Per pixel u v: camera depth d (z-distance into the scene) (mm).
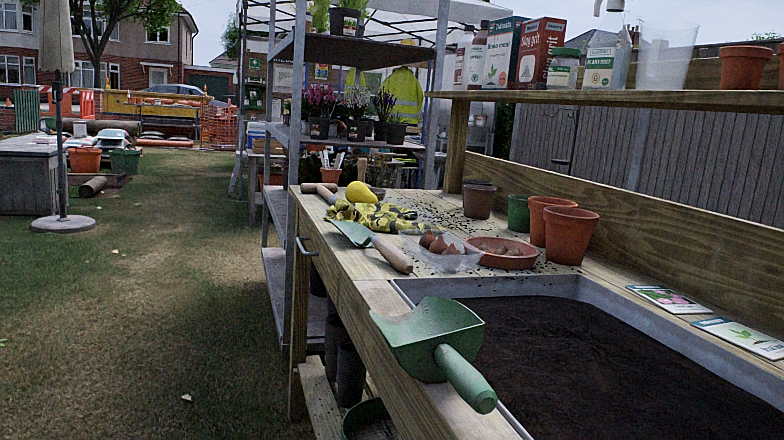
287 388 2017
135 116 11653
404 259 862
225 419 1785
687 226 898
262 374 2095
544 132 5524
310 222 1227
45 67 3565
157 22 20145
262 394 1949
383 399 746
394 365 700
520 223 1257
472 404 419
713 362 676
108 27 19345
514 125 6067
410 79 5883
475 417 474
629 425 520
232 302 2816
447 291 870
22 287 2713
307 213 1278
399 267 861
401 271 863
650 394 575
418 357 513
